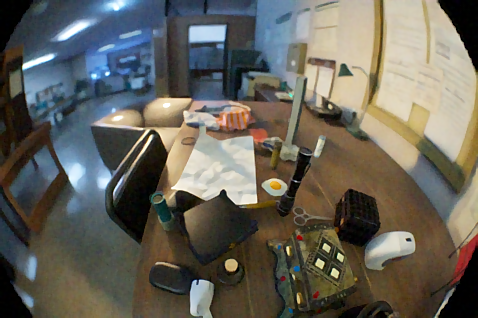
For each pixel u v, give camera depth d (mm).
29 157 617
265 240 287
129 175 369
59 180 1121
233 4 3303
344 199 313
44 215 752
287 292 185
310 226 217
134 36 5822
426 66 234
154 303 164
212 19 2926
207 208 300
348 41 768
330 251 178
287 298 177
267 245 275
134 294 166
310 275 158
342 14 694
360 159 551
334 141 667
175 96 4034
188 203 335
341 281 136
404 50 338
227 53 3520
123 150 925
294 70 1568
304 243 198
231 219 283
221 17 2916
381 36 451
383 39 452
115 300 517
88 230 878
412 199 336
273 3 1859
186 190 351
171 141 1223
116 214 288
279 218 332
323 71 1151
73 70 5129
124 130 831
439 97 215
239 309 175
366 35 579
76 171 1442
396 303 95
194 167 465
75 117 3488
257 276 226
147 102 1371
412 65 327
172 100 1344
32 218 539
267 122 785
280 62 2084
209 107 863
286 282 200
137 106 1343
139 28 4603
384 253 171
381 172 478
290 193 299
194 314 137
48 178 1002
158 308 158
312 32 1171
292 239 226
